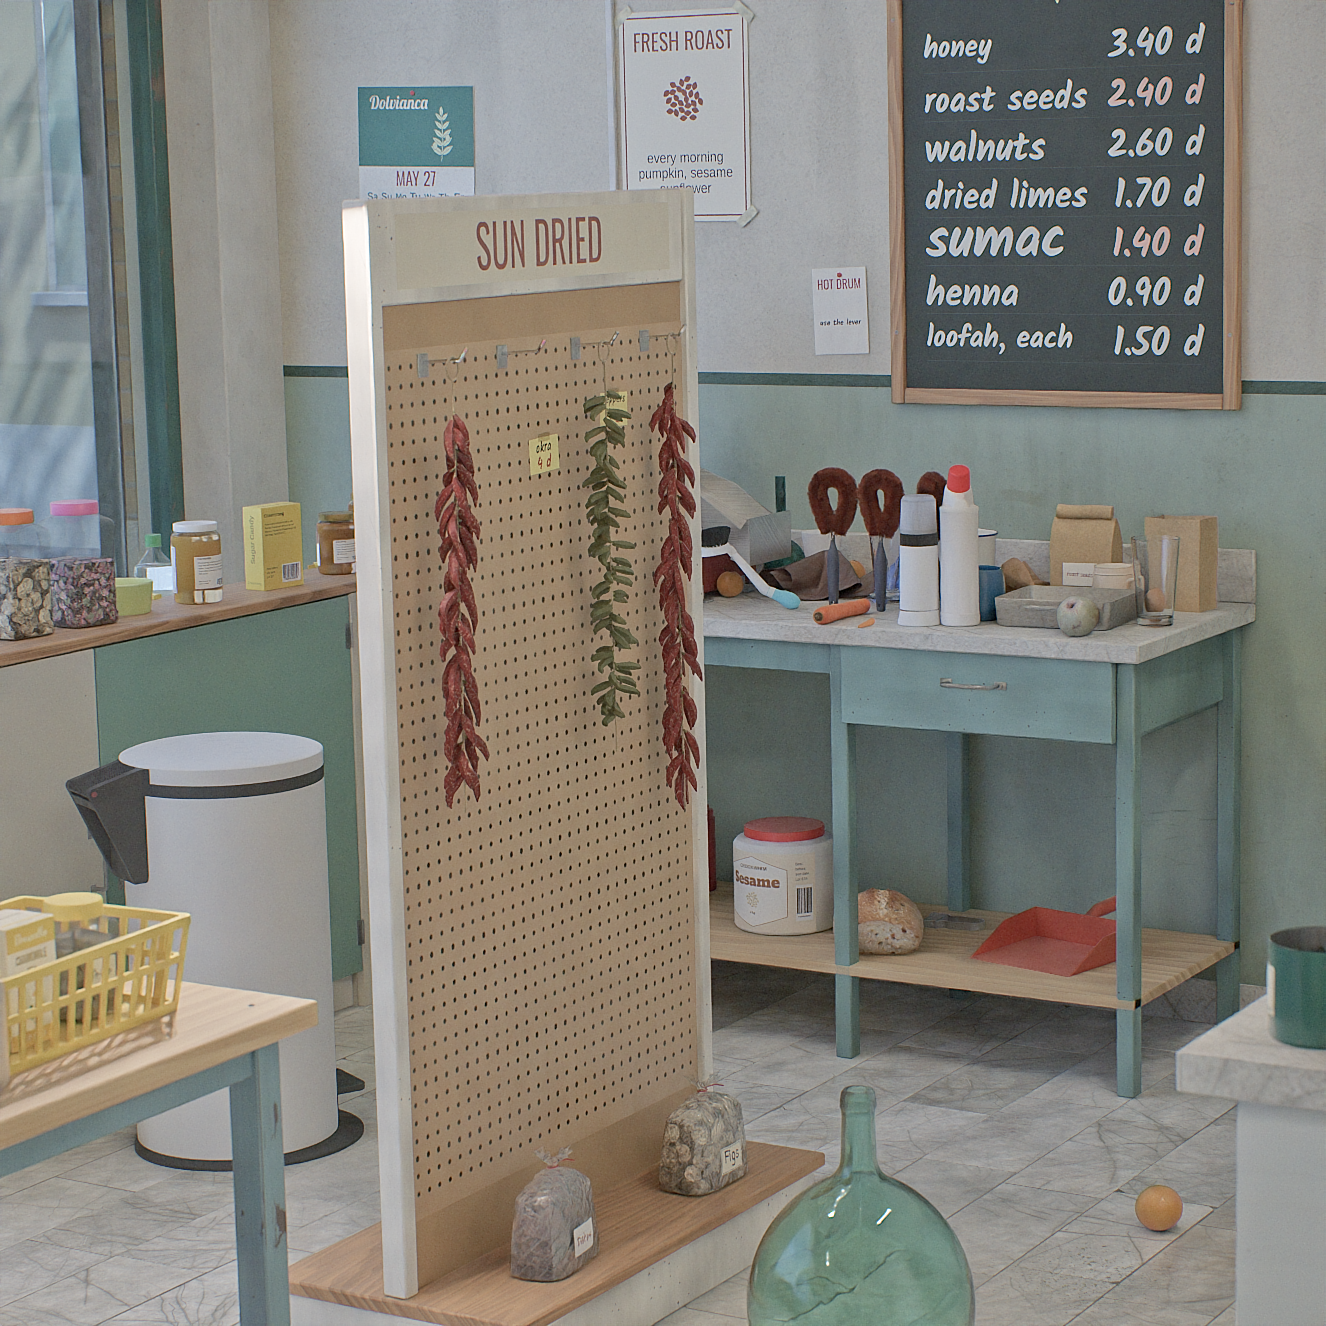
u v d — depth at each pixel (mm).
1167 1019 6207
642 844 4896
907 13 6182
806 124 6345
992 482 6247
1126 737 5596
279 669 6135
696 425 4935
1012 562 6077
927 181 6212
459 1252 4538
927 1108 5664
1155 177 5968
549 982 4695
